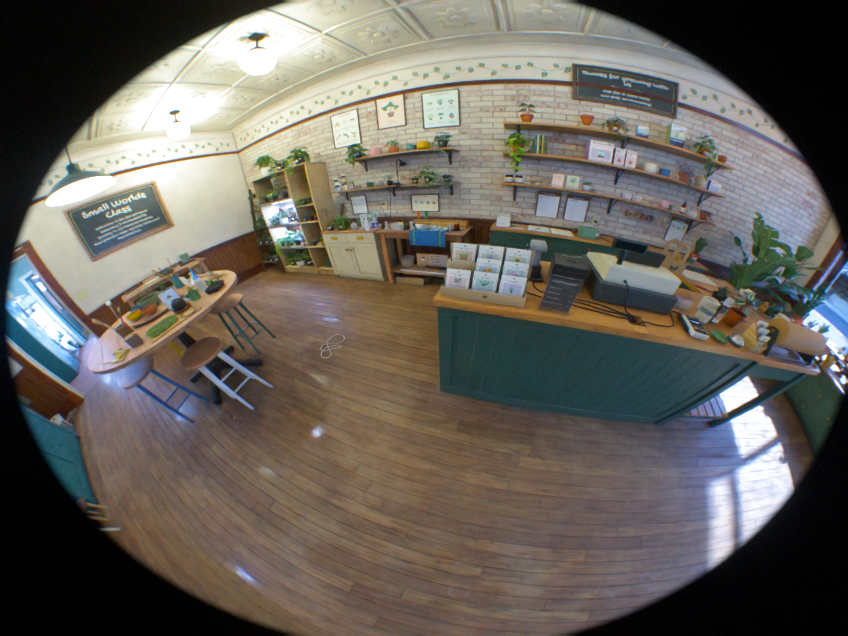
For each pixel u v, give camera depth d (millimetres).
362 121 1607
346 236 2398
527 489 829
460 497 830
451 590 374
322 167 2064
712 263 1395
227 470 842
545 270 1012
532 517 687
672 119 696
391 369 1609
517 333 847
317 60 748
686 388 711
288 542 542
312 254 2910
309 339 1916
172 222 1813
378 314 2206
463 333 948
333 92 1332
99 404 940
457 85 1123
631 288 677
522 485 853
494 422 1210
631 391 864
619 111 874
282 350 1795
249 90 926
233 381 1469
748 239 1012
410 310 2242
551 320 708
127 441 762
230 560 348
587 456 931
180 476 705
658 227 1502
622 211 1569
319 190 2197
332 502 788
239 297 1523
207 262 2542
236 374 1535
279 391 1418
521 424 1179
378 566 491
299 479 883
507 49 691
